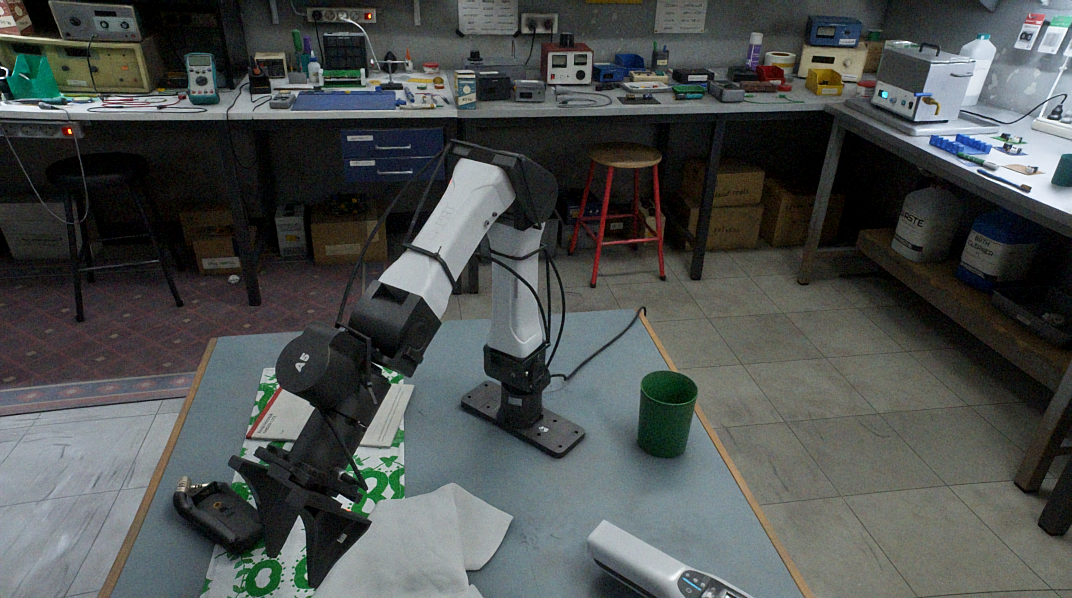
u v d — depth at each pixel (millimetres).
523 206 856
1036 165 2207
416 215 790
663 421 1001
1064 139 2446
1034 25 2655
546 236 3287
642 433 1039
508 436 1067
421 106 2602
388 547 841
